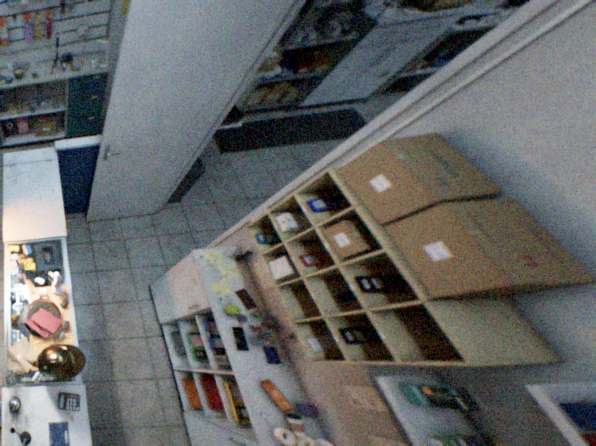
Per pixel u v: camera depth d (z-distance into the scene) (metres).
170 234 2.664
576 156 0.565
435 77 0.748
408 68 2.690
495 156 0.666
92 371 2.208
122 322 2.349
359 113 3.026
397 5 2.373
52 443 1.229
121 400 2.091
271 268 1.169
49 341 1.432
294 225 1.062
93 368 2.217
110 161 1.992
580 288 0.572
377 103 3.056
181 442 1.928
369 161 0.790
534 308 0.629
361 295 0.832
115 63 2.815
